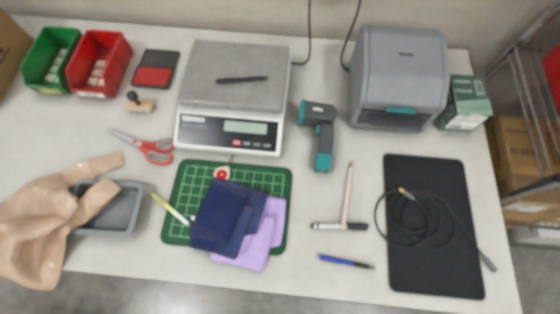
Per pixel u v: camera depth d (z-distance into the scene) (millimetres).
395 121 707
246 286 634
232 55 784
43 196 668
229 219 631
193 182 727
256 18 930
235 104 721
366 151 767
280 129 732
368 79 669
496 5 808
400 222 680
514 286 636
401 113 712
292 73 870
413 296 628
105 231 646
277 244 661
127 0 916
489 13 832
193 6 912
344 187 726
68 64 784
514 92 1129
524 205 871
